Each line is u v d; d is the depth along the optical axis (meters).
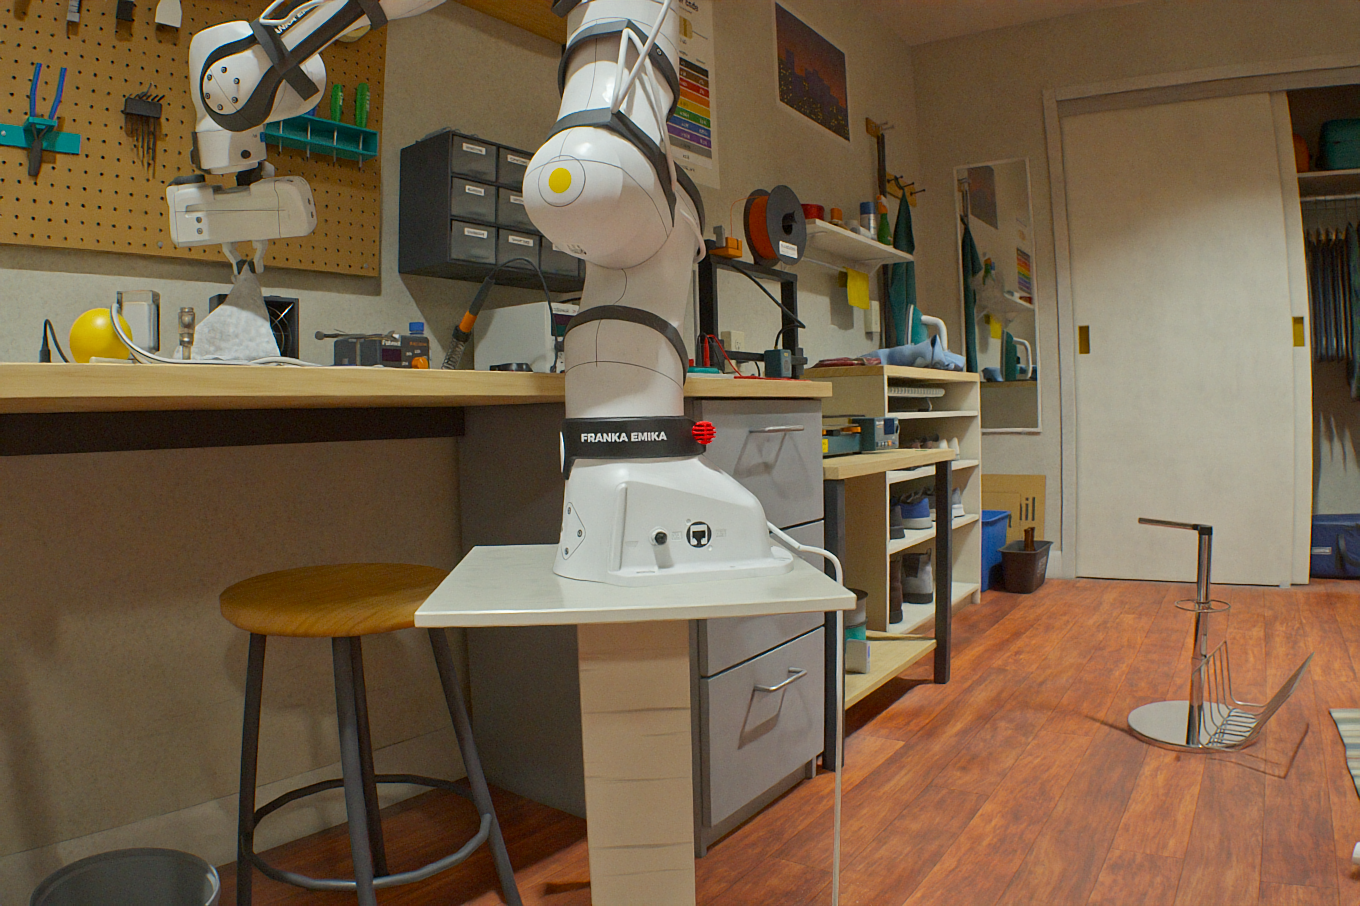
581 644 0.761
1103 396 3.393
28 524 1.040
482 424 1.615
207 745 1.252
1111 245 3.347
